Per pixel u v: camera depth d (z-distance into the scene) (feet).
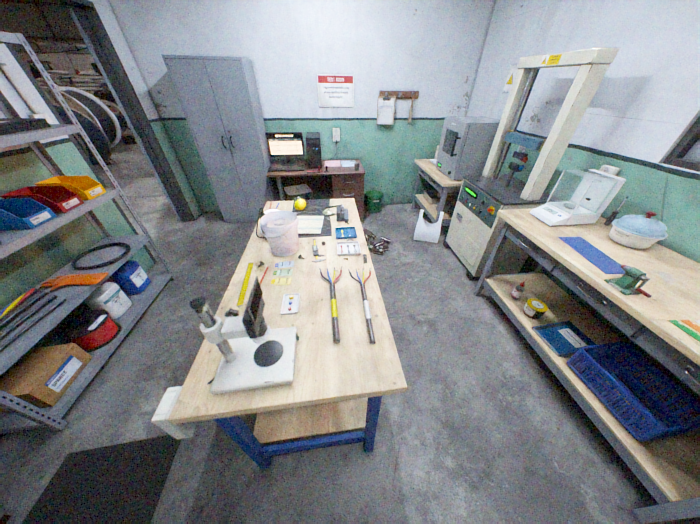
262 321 2.211
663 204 4.527
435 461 4.096
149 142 8.871
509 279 6.715
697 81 4.049
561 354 4.798
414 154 11.245
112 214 6.885
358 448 4.225
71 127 4.917
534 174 5.926
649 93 4.627
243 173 9.546
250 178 9.697
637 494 3.825
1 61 4.788
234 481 3.870
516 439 4.366
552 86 6.515
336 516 3.573
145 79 8.474
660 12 4.432
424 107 10.103
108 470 3.957
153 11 7.545
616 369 4.600
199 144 8.744
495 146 7.212
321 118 9.863
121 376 5.208
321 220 5.179
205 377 2.453
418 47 8.881
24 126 4.323
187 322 6.366
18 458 4.103
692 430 3.749
